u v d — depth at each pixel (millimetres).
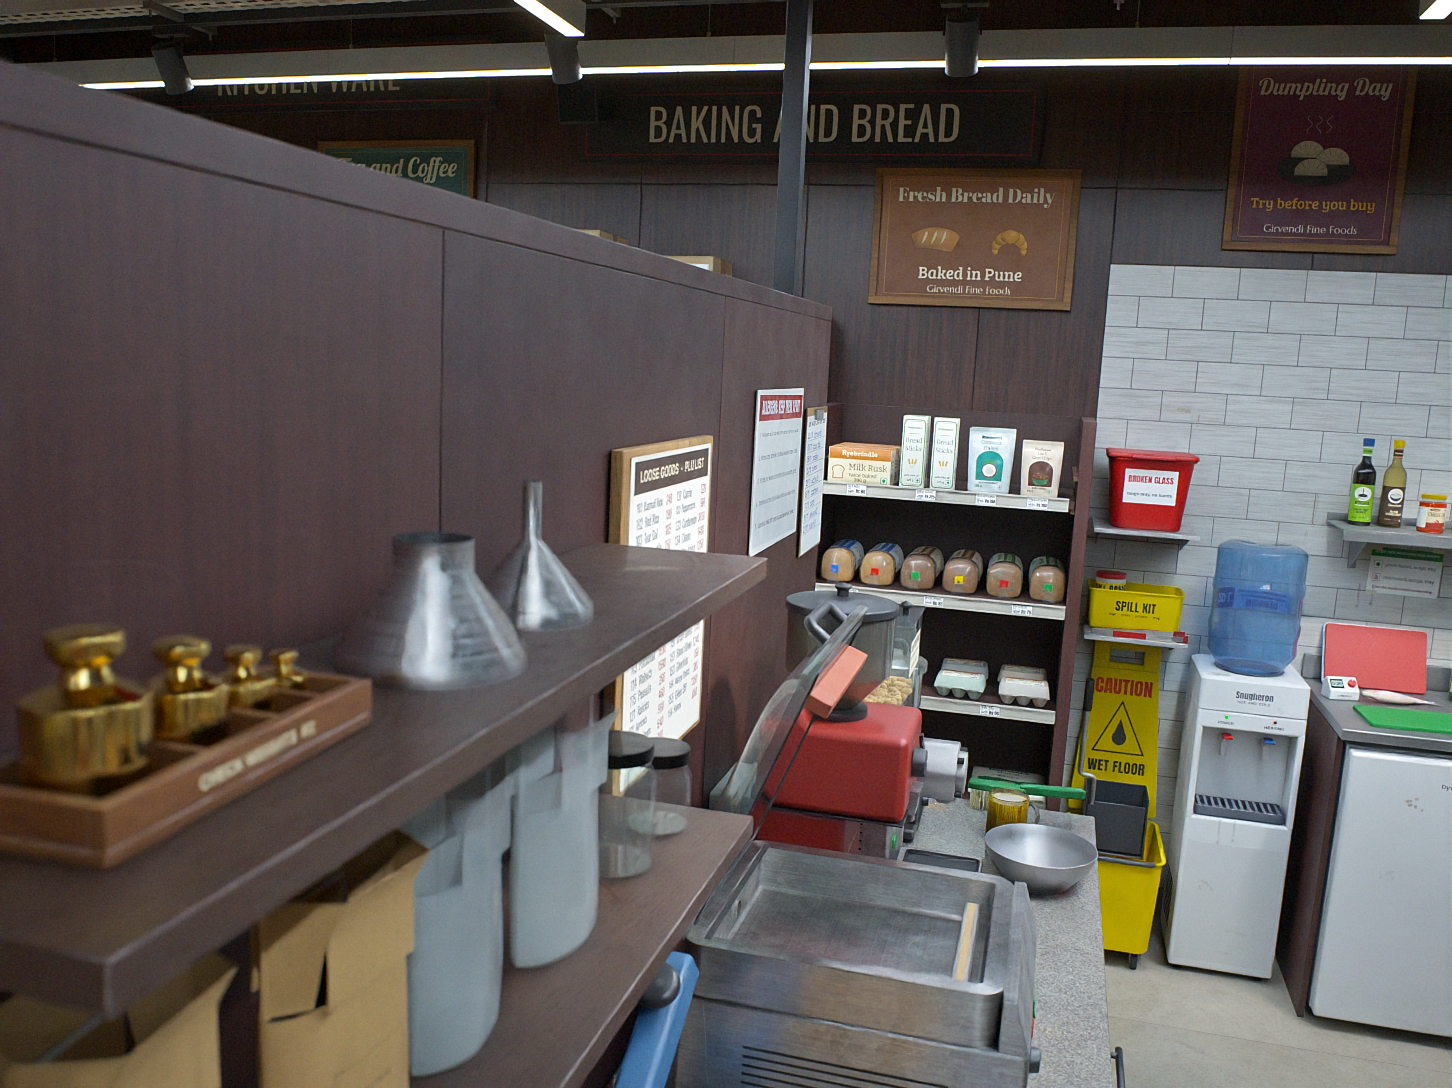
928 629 4160
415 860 684
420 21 4376
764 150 4076
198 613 709
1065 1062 1610
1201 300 3782
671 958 1212
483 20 4308
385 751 604
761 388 2001
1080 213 3846
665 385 1515
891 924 1588
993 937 1433
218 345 705
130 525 649
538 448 1159
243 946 777
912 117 3927
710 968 1385
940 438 3645
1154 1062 3191
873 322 4077
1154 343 3839
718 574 1152
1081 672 4049
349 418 844
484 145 4375
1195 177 3736
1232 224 3707
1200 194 3739
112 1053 568
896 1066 1339
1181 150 3736
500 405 1072
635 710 1444
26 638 587
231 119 4650
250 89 4585
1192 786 3606
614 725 1387
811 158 4036
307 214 776
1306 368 3725
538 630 883
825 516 3990
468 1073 815
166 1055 526
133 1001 400
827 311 2487
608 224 4287
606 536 1359
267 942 624
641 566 1176
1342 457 3732
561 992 927
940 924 1594
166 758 520
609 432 1340
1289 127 3633
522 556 905
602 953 991
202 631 714
